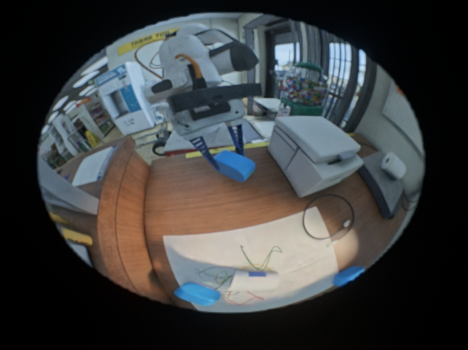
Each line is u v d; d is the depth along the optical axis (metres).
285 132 0.266
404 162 0.185
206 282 0.121
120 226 0.152
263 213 0.258
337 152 0.188
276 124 0.293
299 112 0.455
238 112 0.209
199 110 0.170
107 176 0.177
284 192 0.293
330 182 0.224
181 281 0.115
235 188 0.311
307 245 0.180
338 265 0.098
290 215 0.246
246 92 0.136
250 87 0.133
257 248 0.194
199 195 0.300
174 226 0.237
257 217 0.252
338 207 0.237
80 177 0.168
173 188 0.316
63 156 1.555
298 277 0.109
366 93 0.243
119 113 1.746
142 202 0.277
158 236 0.212
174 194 0.303
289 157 0.281
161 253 0.177
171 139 0.631
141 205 0.266
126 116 1.689
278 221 0.239
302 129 0.241
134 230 0.186
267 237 0.213
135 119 1.828
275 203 0.274
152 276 0.102
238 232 0.227
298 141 0.229
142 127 2.044
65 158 1.678
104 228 0.107
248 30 0.558
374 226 0.144
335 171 0.188
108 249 0.077
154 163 0.389
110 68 0.810
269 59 1.118
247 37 0.722
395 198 0.134
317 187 0.220
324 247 0.163
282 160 0.320
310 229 0.210
